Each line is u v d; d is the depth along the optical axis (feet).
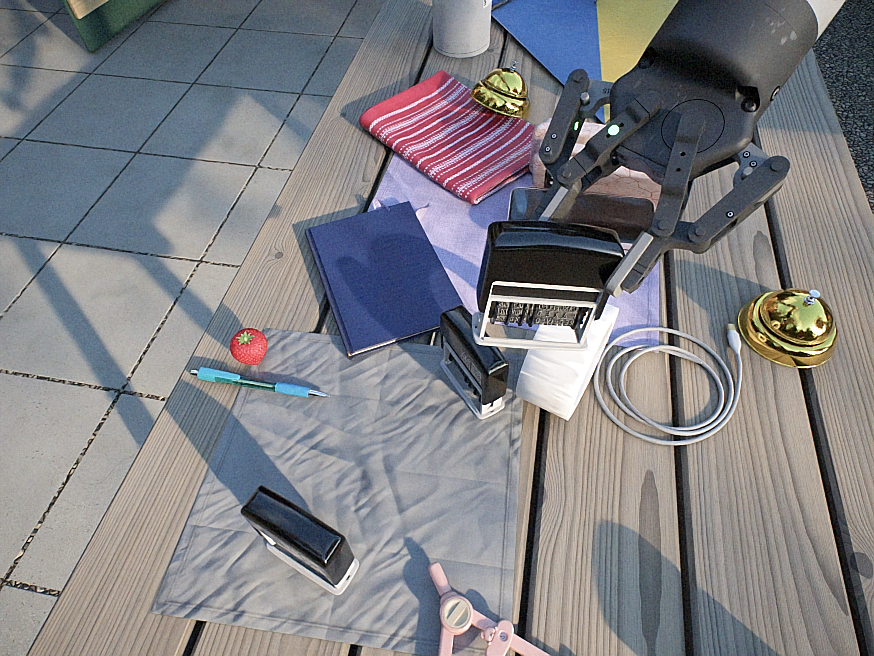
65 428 4.568
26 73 7.835
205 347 1.928
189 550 1.527
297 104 7.230
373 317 1.935
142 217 6.035
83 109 7.283
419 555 1.502
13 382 4.844
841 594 1.425
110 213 6.086
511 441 1.689
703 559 1.481
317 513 1.576
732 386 1.769
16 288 5.478
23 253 5.758
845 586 1.478
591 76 2.821
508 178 2.366
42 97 7.469
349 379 1.833
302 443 1.703
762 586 1.440
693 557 1.487
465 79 2.881
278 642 1.393
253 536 1.544
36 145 6.845
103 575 1.498
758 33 0.951
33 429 4.571
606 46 2.981
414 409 1.761
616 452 1.662
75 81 7.686
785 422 1.706
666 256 2.178
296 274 2.116
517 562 1.488
